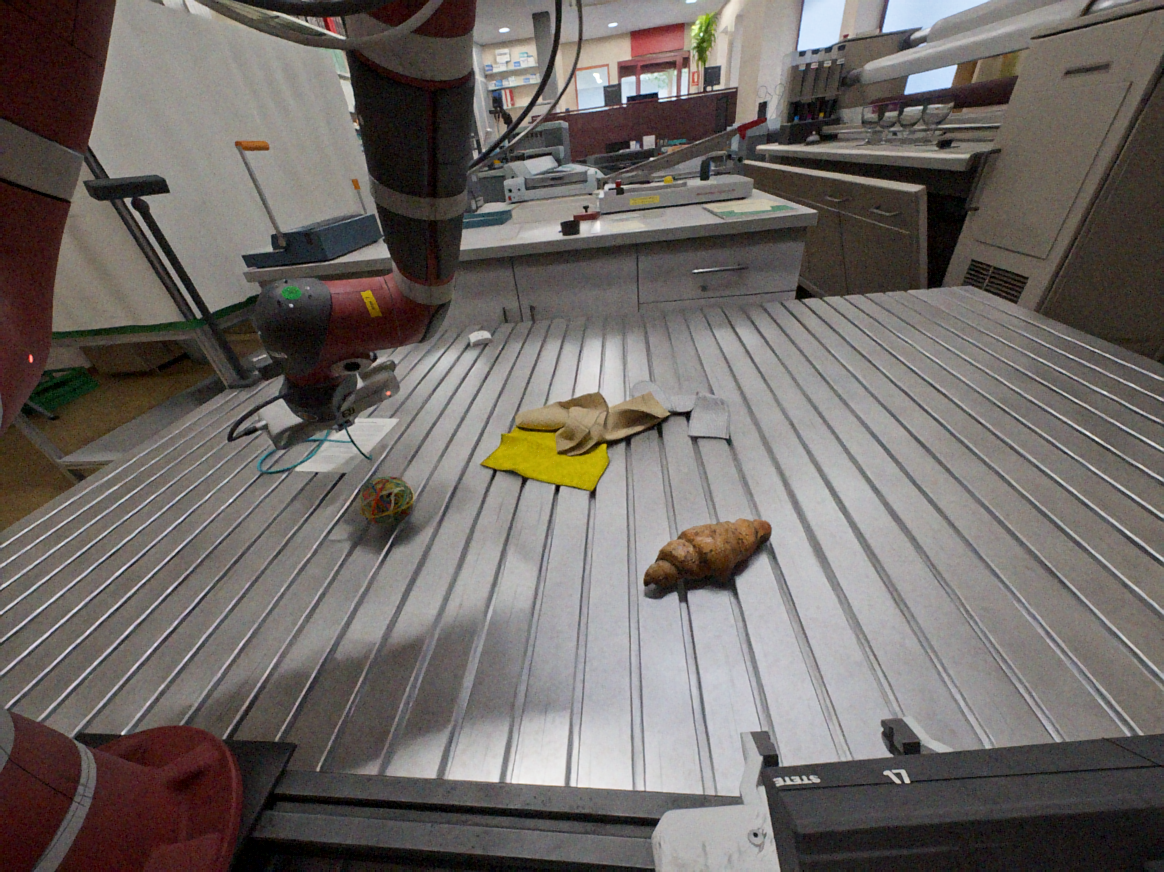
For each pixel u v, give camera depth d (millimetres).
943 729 338
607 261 1373
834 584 461
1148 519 476
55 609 540
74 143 264
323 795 311
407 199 379
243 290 1589
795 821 108
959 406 693
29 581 586
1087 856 100
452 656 431
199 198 1434
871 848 104
